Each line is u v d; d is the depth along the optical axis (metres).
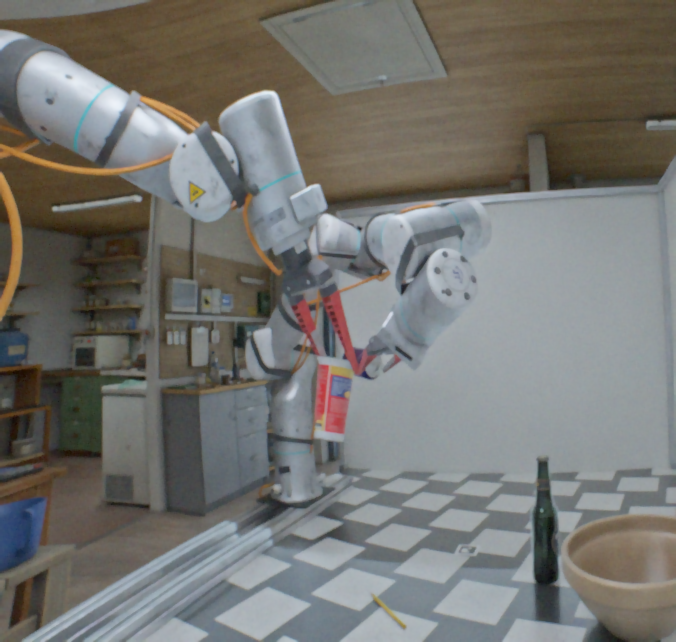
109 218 4.459
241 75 2.229
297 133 3.076
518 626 0.745
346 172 3.991
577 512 1.272
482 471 1.685
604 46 2.329
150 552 2.422
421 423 1.722
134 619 0.630
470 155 3.838
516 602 0.825
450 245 0.847
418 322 0.807
